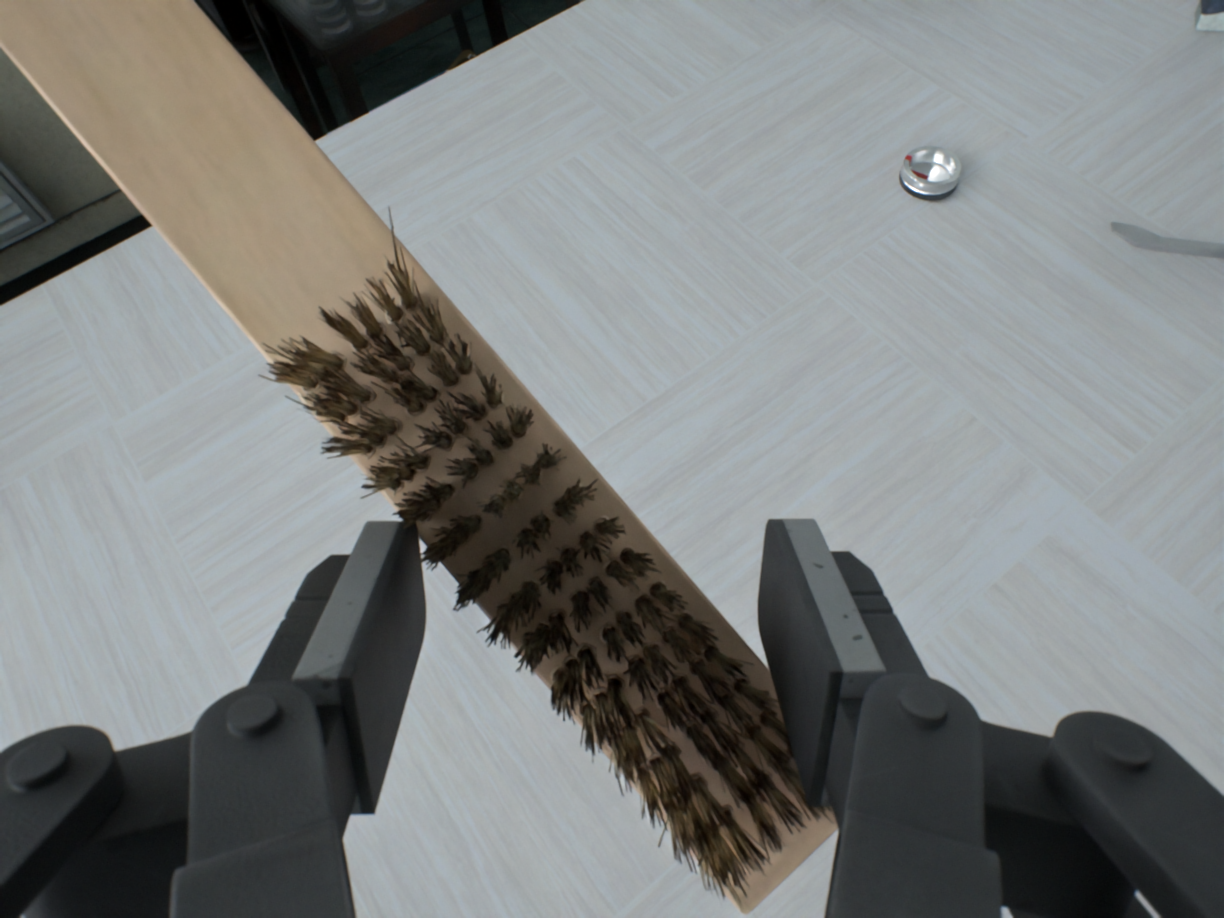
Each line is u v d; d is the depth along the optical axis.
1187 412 0.486
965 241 0.563
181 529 0.493
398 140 0.654
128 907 0.081
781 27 0.692
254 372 0.548
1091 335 0.518
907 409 0.500
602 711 0.122
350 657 0.095
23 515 0.506
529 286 0.569
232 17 2.101
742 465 0.489
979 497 0.468
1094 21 0.669
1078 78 0.636
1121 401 0.493
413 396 0.119
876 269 0.556
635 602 0.129
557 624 0.117
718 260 0.569
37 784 0.076
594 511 0.130
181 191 0.129
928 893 0.063
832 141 0.620
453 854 0.395
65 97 0.129
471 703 0.430
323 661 0.094
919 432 0.492
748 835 0.127
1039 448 0.481
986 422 0.492
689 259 0.571
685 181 0.609
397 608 0.114
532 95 0.670
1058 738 0.084
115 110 0.129
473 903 0.384
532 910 0.381
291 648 0.102
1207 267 0.538
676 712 0.114
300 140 0.131
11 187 0.877
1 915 0.068
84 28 0.130
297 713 0.086
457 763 0.416
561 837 0.396
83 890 0.079
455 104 0.671
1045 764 0.086
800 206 0.589
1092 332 0.519
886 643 0.105
